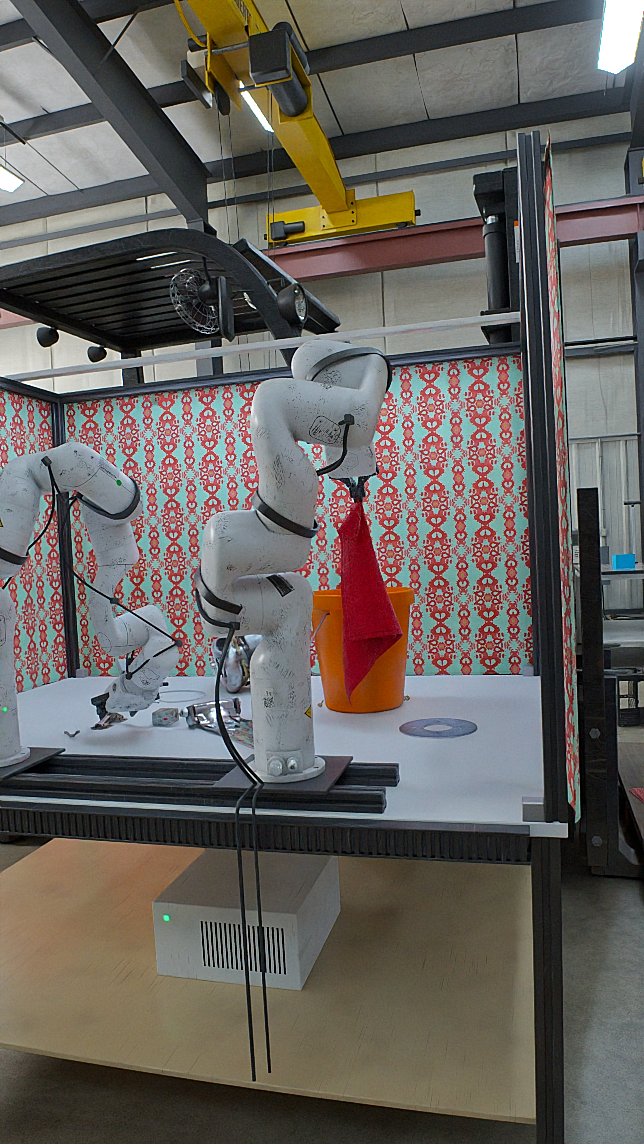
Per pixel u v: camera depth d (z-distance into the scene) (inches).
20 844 112.87
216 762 49.96
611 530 390.02
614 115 382.42
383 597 63.58
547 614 39.18
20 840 114.51
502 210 93.87
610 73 363.83
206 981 58.62
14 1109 56.87
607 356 391.06
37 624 91.00
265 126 345.06
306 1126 54.32
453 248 374.14
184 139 397.96
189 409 91.15
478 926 65.18
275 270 105.87
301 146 317.62
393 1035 50.90
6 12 313.78
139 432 92.80
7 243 472.98
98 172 438.60
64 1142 53.36
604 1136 51.58
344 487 86.71
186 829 43.53
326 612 67.22
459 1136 52.56
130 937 66.02
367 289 420.46
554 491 38.49
